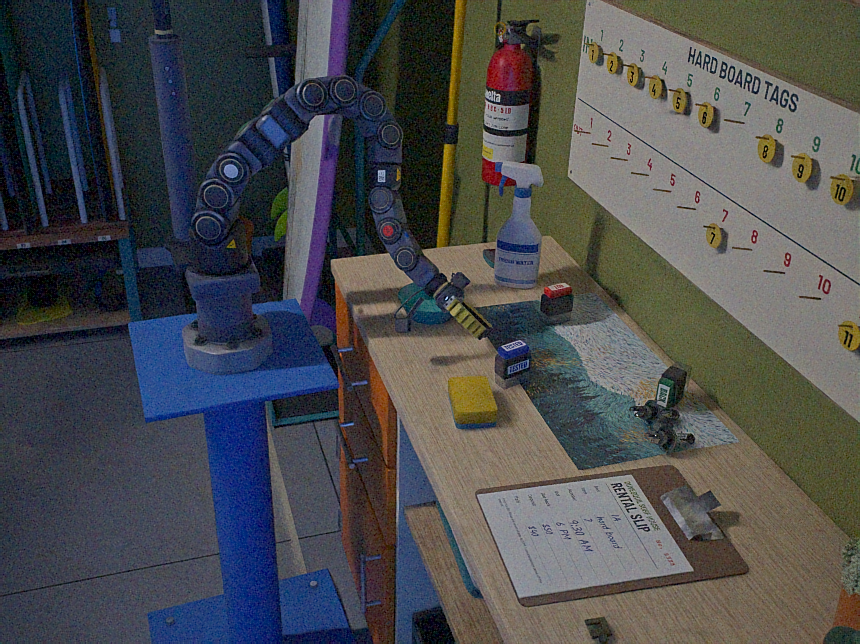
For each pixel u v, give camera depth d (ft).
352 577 7.963
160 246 12.889
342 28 7.742
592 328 5.831
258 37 11.901
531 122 7.150
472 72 8.278
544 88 6.842
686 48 4.938
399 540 5.910
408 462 5.614
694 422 4.984
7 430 9.651
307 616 7.523
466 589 5.192
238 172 5.032
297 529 8.459
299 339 5.908
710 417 5.027
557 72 6.596
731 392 5.015
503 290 6.253
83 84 9.881
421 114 9.971
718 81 4.701
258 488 6.139
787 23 4.233
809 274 4.223
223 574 6.560
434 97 9.450
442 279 5.227
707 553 4.118
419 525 5.631
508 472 4.585
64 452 9.356
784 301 4.416
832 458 4.306
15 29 11.072
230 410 5.752
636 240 5.801
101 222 10.868
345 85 5.068
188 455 9.353
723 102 4.682
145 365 5.605
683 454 4.745
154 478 9.035
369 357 5.751
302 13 8.721
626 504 4.375
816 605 3.889
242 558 6.372
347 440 6.974
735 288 4.779
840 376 4.114
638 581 3.961
